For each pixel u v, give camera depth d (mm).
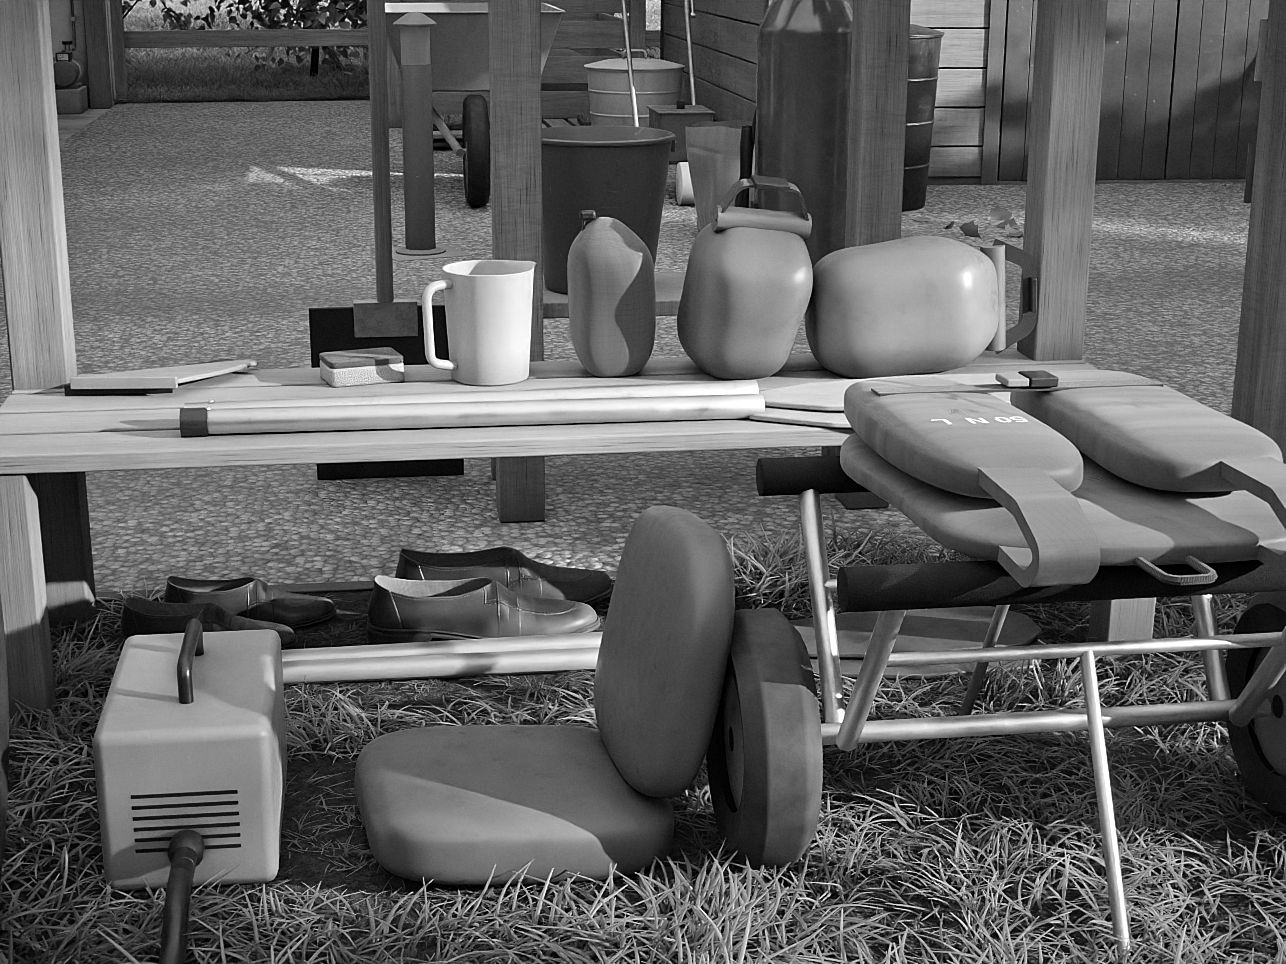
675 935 1606
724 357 2284
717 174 5237
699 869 1744
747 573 2494
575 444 2062
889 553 2573
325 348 2916
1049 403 1792
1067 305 2422
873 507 2881
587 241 2277
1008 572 1512
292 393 2246
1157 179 6724
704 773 1933
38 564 2048
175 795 1675
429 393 2116
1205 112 6677
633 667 1786
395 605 2293
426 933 1629
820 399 2154
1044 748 2028
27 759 1940
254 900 1704
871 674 1642
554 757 1836
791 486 1859
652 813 1751
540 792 1756
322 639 2335
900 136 2718
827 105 2807
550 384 2296
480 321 2254
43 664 2055
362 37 9828
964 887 1703
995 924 1649
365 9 10151
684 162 6043
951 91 6511
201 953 1566
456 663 2205
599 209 2775
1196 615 1877
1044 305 2418
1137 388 1813
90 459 1989
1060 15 2311
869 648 1621
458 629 2308
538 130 2641
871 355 2301
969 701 2011
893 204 2746
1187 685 2155
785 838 1673
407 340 2930
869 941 1622
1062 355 2441
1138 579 1565
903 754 2001
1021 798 1897
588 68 7165
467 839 1685
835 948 1608
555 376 2341
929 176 6587
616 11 8491
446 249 5192
